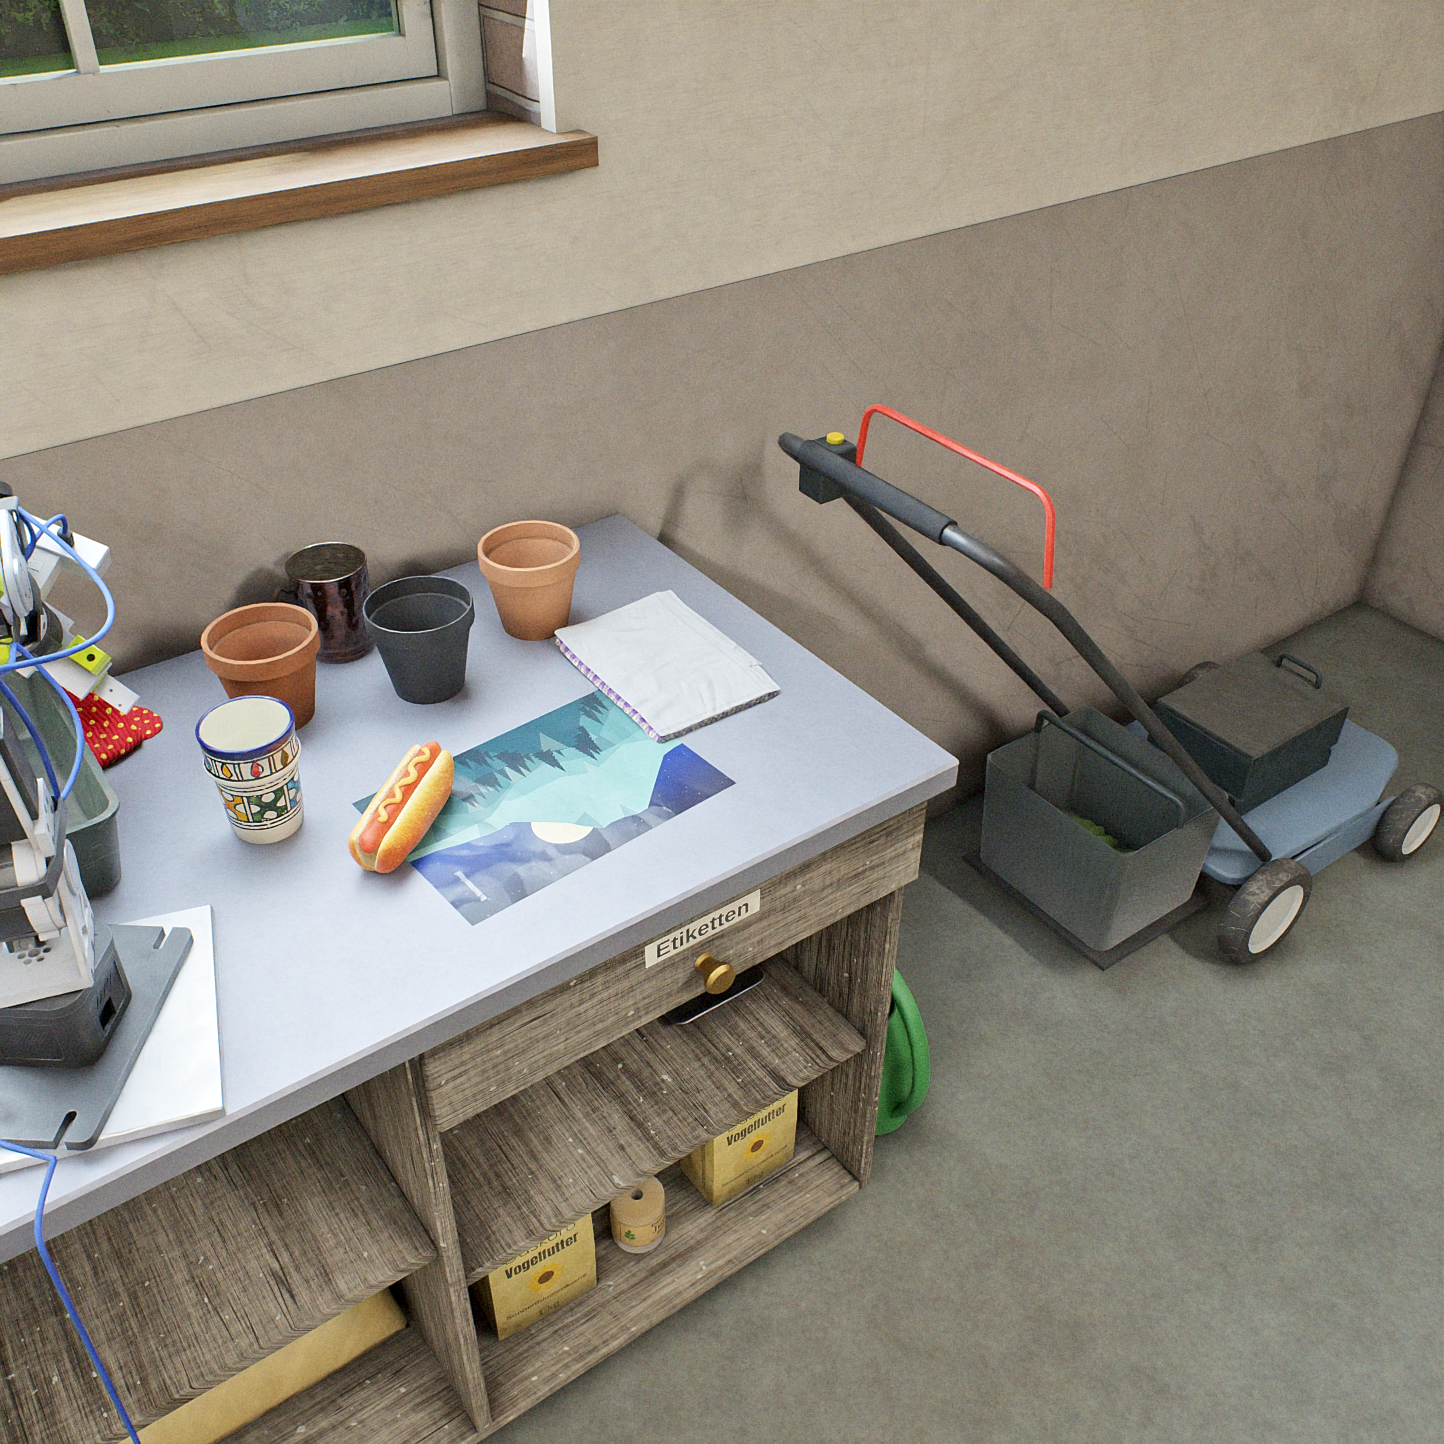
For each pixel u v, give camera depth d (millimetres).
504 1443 1650
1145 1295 1808
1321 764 2431
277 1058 1057
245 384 1397
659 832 1270
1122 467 2378
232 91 1414
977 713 2489
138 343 1316
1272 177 2226
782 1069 1618
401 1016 1092
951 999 2216
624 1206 1690
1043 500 1490
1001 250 1942
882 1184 1940
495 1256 1422
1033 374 2116
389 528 1577
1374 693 2905
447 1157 1518
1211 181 2140
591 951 1165
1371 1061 2121
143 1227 1363
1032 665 2518
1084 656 1611
